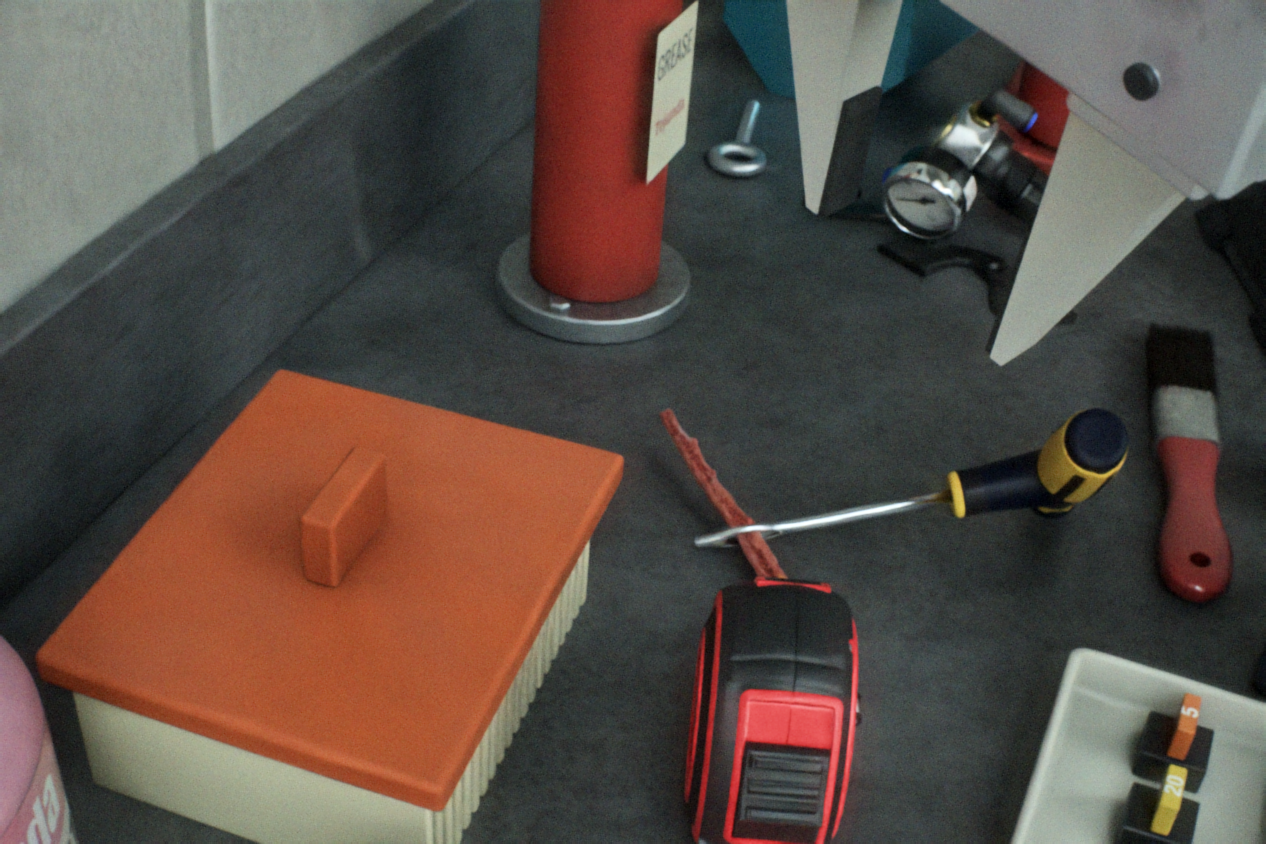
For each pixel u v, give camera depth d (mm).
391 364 718
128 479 634
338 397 591
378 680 482
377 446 570
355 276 773
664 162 722
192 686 473
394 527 537
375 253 782
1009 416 721
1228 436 722
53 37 544
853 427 706
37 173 559
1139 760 544
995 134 829
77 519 607
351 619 501
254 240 674
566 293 745
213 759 487
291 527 533
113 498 627
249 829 502
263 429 573
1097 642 608
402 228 802
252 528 531
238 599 504
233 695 472
